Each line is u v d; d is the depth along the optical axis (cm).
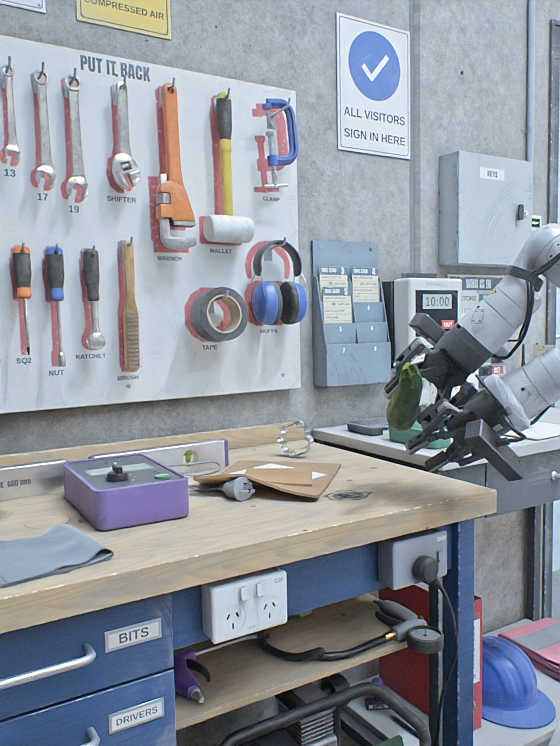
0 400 126.3
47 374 130.5
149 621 85.9
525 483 145.8
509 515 210.3
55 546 87.2
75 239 131.7
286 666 108.4
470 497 110.7
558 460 151.4
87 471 107.9
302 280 164.4
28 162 126.3
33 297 128.3
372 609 128.8
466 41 188.1
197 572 85.2
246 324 144.1
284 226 156.6
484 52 192.1
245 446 156.2
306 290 165.2
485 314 100.6
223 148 142.7
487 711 162.4
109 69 133.2
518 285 99.0
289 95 155.1
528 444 143.5
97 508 94.8
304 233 163.9
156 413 146.7
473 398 102.3
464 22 187.3
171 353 143.8
